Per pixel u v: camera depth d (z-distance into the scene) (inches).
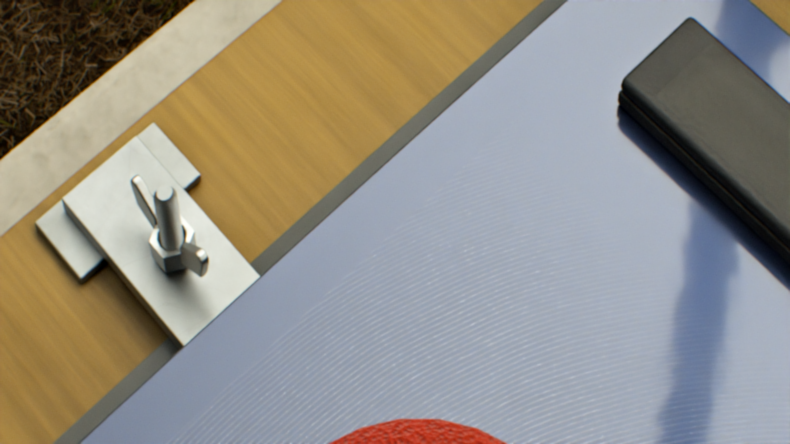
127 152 17.64
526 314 16.01
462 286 16.16
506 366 15.74
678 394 15.60
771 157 16.53
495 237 16.44
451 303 16.07
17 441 16.27
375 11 18.93
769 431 15.41
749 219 16.42
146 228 17.17
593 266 16.28
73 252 17.23
